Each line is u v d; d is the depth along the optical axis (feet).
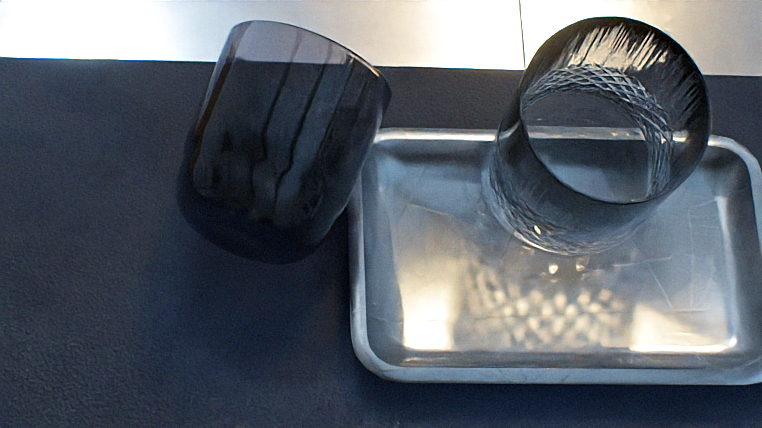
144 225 2.955
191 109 3.059
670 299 2.979
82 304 2.884
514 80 3.142
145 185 2.987
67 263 2.913
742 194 3.047
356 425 2.836
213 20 3.933
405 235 2.987
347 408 2.847
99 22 3.905
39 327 2.859
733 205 3.053
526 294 2.959
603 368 2.870
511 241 3.000
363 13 3.976
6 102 3.032
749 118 3.153
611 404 2.891
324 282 2.939
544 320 2.942
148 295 2.901
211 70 3.096
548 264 2.987
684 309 2.973
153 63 3.094
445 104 3.108
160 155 3.015
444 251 2.980
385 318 2.908
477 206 3.023
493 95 3.125
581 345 2.928
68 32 3.886
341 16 3.967
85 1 3.925
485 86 3.132
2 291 2.881
